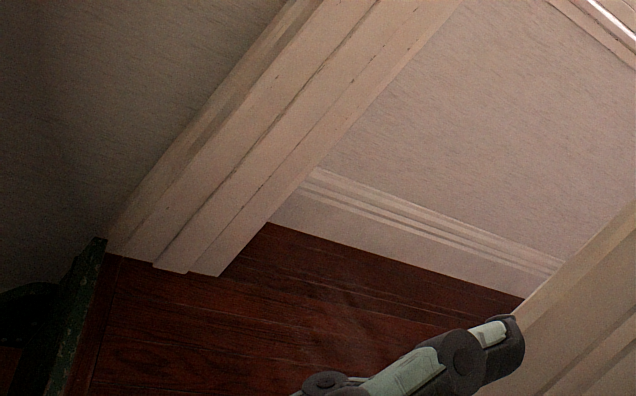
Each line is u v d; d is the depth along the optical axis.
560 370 0.299
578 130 1.455
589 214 1.656
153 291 0.941
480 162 1.397
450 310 1.439
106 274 0.908
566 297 0.323
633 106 1.477
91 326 0.834
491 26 1.199
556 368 0.301
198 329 0.944
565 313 0.317
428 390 0.146
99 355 0.813
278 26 0.907
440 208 1.434
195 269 1.020
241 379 0.929
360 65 0.901
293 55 0.867
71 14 0.914
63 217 1.096
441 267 1.520
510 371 0.170
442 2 0.906
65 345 0.790
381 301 1.293
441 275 1.527
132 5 0.938
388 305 1.299
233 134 0.903
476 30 1.191
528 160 1.450
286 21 0.899
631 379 0.260
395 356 1.195
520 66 1.282
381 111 1.218
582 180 1.564
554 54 1.297
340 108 0.946
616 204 1.675
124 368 0.822
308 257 1.242
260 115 0.902
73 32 0.929
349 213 1.308
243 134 0.910
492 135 1.363
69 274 0.919
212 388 0.886
